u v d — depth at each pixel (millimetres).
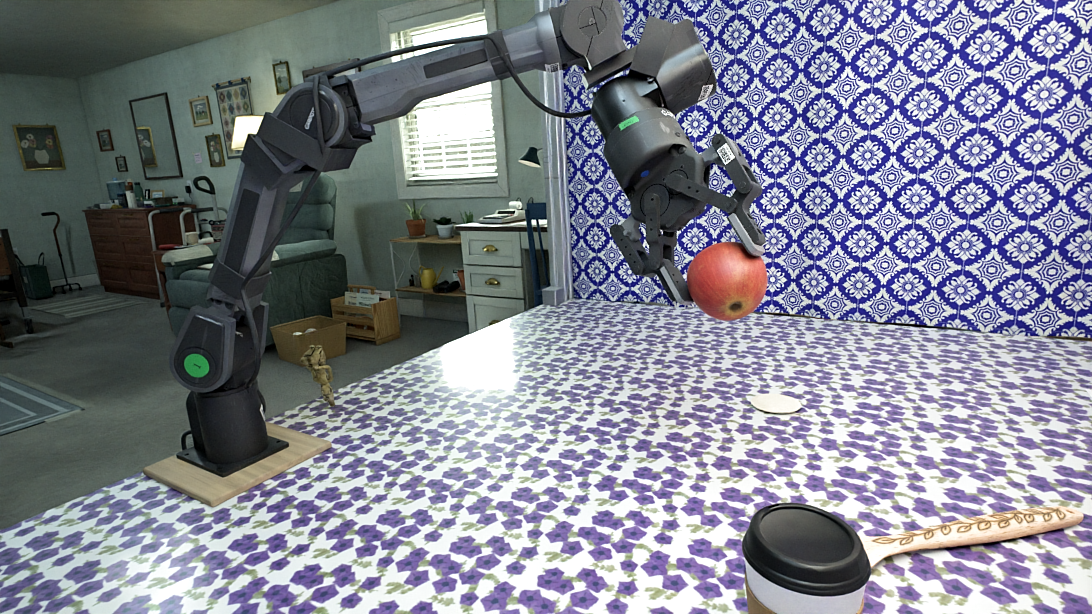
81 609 456
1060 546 463
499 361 980
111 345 4068
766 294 1179
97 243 5984
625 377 876
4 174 5955
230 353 614
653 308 1267
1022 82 893
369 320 3683
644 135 524
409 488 603
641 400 790
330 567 488
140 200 6032
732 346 989
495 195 3757
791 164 1104
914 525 499
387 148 4190
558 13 551
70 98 6365
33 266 6183
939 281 1018
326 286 3898
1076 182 893
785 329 1066
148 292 5688
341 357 3508
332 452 692
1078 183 893
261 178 582
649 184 544
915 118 984
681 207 519
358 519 554
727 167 491
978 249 973
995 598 415
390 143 4164
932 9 940
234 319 610
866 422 690
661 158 528
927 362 867
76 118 6423
